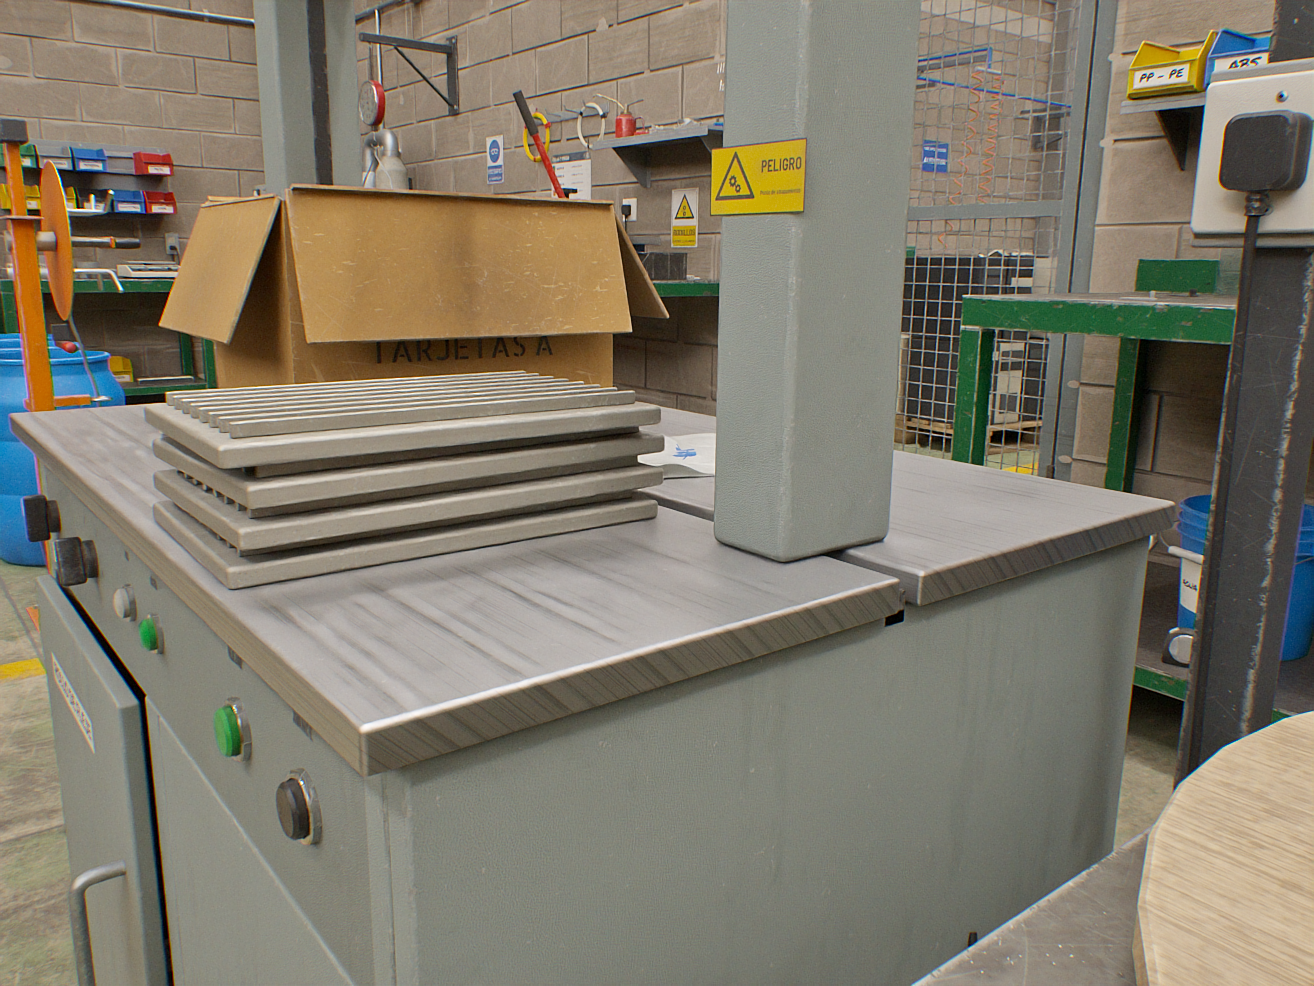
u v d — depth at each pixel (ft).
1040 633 2.114
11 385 9.736
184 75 18.907
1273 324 1.947
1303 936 0.905
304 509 1.701
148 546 1.924
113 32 18.096
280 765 1.647
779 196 1.683
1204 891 0.969
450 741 1.229
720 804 1.597
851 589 1.668
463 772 1.288
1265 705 2.119
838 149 1.691
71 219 18.198
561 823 1.403
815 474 1.795
